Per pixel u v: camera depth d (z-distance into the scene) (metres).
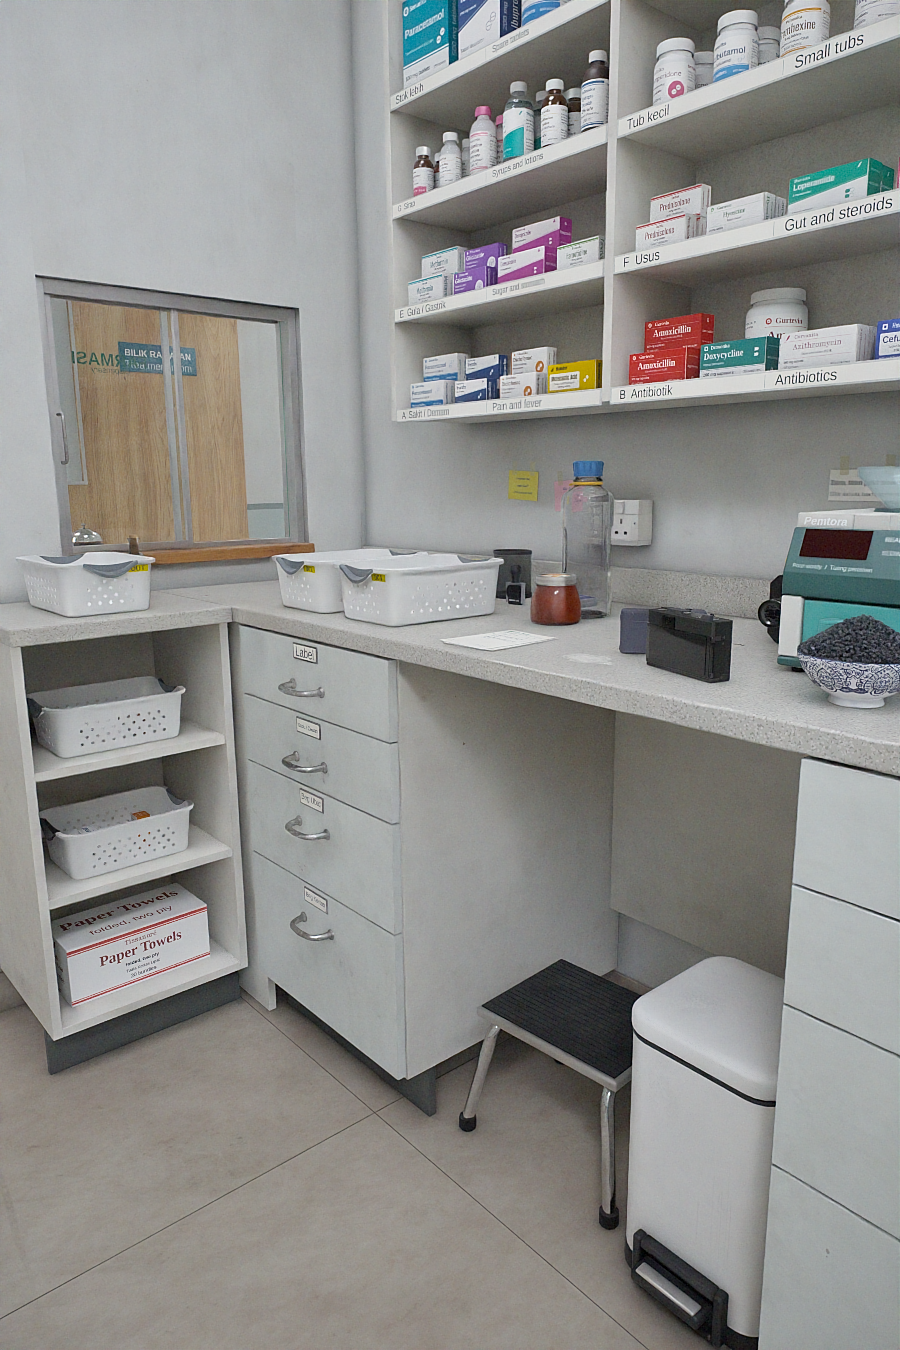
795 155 1.443
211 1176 1.543
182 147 2.008
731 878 1.700
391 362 1.942
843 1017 0.940
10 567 1.910
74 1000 1.831
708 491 1.657
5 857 1.838
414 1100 1.711
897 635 0.990
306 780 1.711
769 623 1.320
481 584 1.654
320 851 1.709
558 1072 1.803
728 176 1.533
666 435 1.708
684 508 1.701
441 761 1.565
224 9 2.022
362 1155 1.587
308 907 1.776
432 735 1.543
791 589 1.149
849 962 0.926
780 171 1.465
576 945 1.889
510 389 1.713
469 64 1.651
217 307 2.135
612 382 1.519
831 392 1.406
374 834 1.561
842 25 1.362
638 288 1.525
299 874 1.784
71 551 2.016
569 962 1.750
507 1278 1.341
